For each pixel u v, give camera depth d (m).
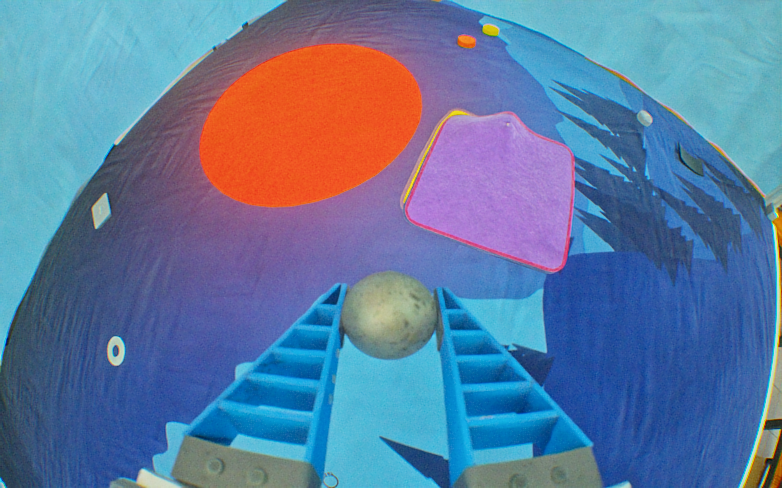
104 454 0.245
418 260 0.343
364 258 0.346
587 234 0.347
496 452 0.262
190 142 0.431
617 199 0.366
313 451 0.060
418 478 0.256
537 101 0.436
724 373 0.255
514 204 0.359
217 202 0.382
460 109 0.426
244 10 0.558
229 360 0.305
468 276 0.334
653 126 0.424
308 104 0.443
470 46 0.492
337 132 0.417
